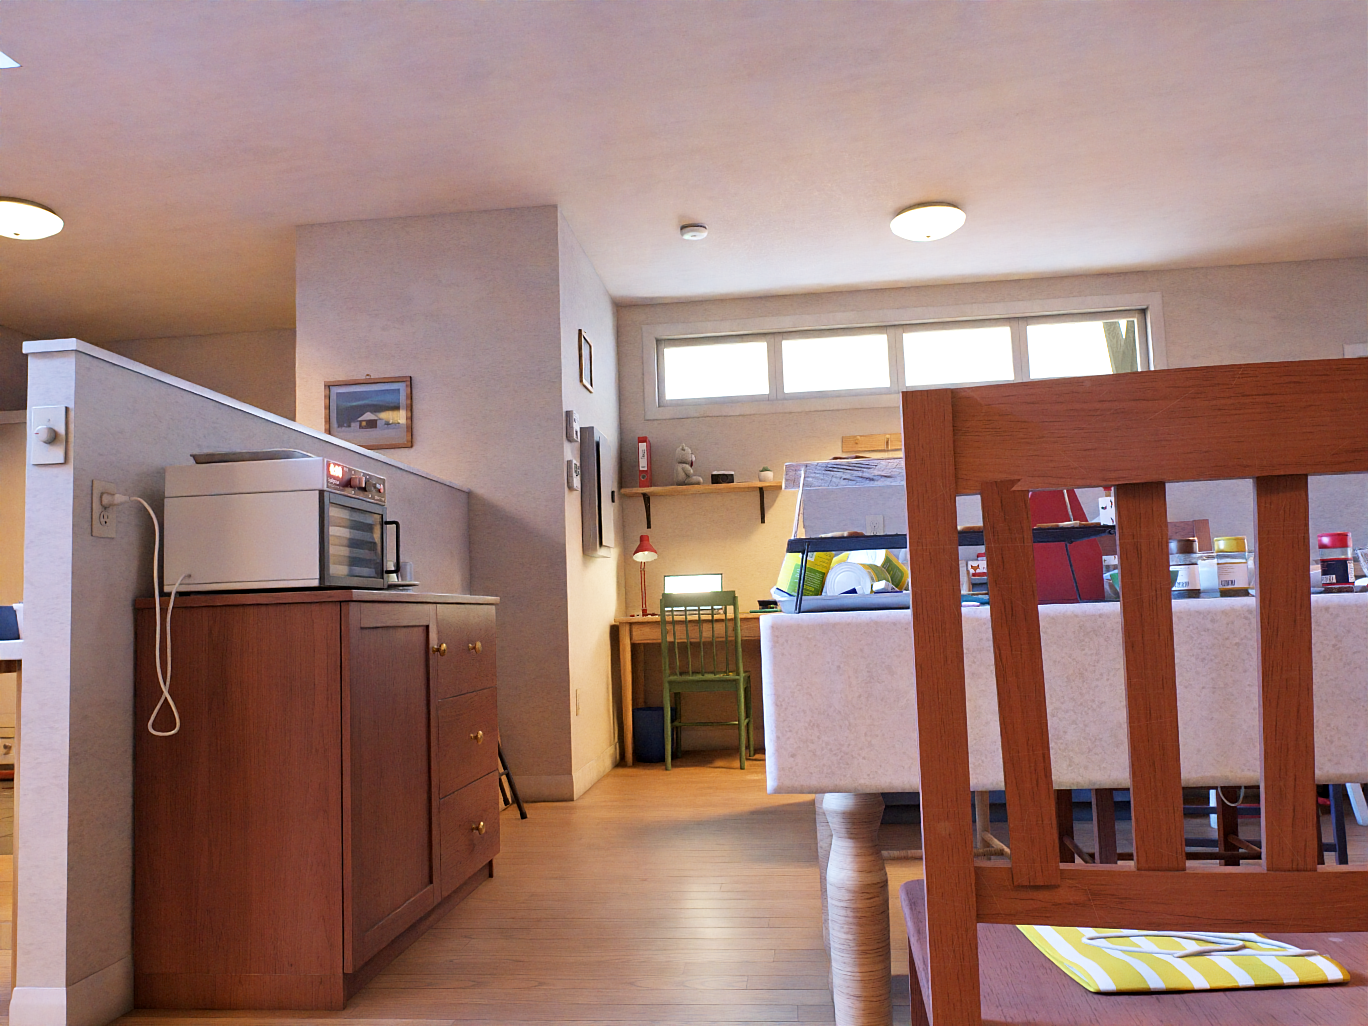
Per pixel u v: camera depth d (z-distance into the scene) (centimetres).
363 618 219.8
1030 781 72.7
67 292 550.9
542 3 308.1
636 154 411.4
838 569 163.8
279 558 215.9
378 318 462.7
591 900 280.4
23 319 594.6
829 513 418.6
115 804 209.5
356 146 395.7
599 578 518.1
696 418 600.7
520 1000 208.2
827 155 418.4
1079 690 113.3
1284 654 69.5
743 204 465.7
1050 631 114.2
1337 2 321.7
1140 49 345.6
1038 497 150.0
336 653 212.3
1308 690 69.3
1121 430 70.3
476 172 422.5
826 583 164.8
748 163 423.3
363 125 379.3
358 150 399.1
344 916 207.6
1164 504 70.4
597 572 513.5
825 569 166.9
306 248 469.3
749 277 567.5
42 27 310.5
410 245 464.0
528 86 355.9
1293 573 69.2
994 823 360.1
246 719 213.2
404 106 366.5
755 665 585.0
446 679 270.2
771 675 117.1
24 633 199.7
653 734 540.1
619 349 609.2
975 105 380.7
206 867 211.4
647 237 502.1
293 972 207.6
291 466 217.3
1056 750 113.0
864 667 116.0
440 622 267.6
